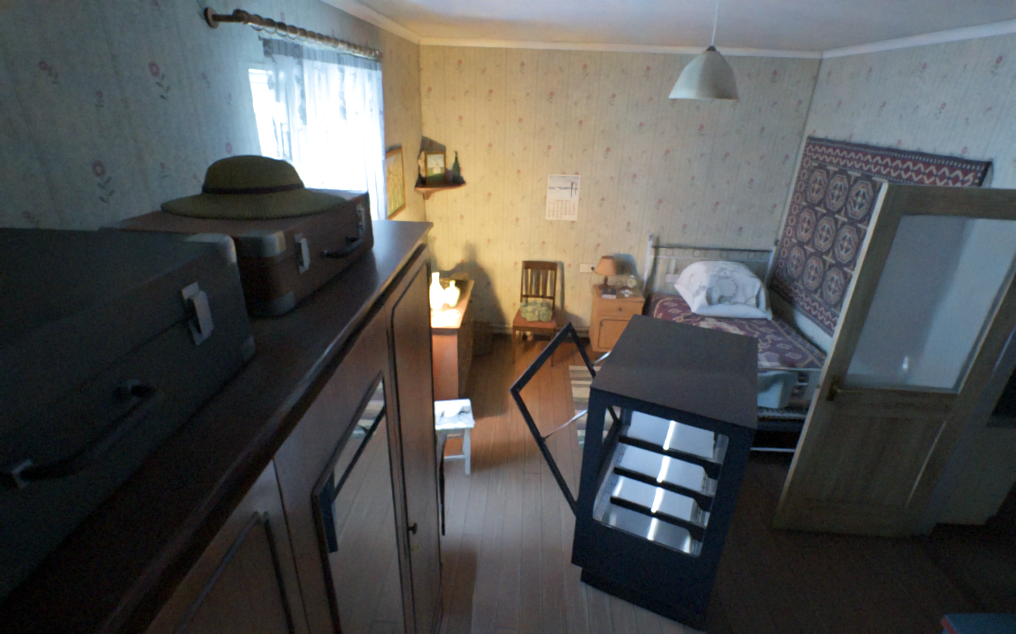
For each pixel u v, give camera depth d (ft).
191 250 2.052
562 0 7.751
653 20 9.339
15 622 1.244
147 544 1.467
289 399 2.188
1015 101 7.966
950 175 9.070
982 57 8.590
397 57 11.650
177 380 1.916
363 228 3.944
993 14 7.616
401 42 11.937
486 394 13.904
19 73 3.134
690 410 6.588
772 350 12.118
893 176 10.506
